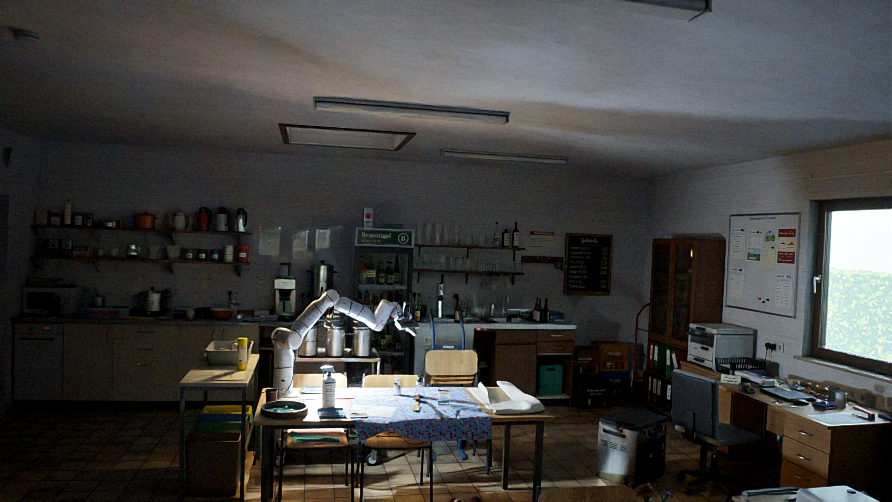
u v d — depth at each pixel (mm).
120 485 4387
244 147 6530
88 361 6093
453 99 3893
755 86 3237
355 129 5112
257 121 4936
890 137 4410
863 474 3989
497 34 2615
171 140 6179
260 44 2875
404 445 4208
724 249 6314
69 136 6105
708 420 4495
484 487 4687
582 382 7013
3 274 5814
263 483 3665
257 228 6947
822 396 4670
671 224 7315
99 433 5466
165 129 5488
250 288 6948
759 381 4967
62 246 6388
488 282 7486
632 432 4756
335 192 7107
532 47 2772
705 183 6693
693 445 5841
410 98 3913
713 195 6550
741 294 6040
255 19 2531
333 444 4165
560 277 7664
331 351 5002
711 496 4632
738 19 2297
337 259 7129
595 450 5623
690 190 6962
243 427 4005
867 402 4586
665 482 4900
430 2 2283
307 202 7048
